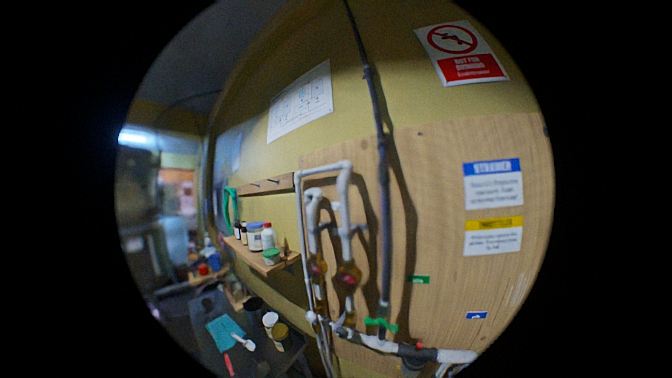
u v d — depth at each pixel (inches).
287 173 19.03
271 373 8.37
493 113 6.51
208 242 48.99
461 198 8.21
